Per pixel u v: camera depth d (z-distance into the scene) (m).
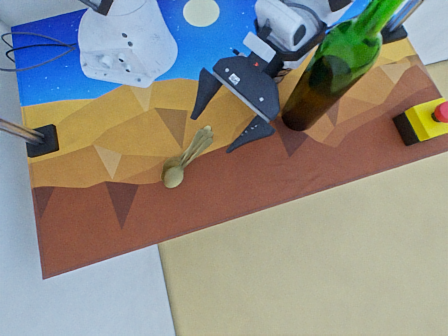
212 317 1.212
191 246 1.291
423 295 1.233
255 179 0.433
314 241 1.295
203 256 1.279
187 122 0.459
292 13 0.250
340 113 0.462
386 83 0.477
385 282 1.247
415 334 1.192
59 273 0.397
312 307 1.221
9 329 0.384
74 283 0.563
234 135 0.452
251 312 1.217
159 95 0.472
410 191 1.356
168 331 1.100
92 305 0.607
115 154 0.444
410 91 0.472
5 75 0.522
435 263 1.268
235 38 0.502
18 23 0.574
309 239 1.298
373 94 0.471
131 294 0.835
